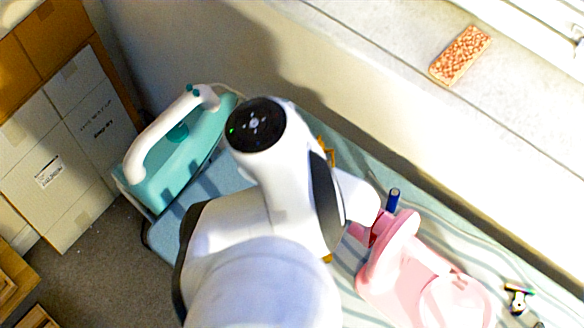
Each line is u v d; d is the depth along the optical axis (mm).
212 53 1471
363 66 1104
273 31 1216
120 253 2037
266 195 682
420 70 1005
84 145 1877
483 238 1114
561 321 1042
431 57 1016
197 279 506
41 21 1532
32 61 1573
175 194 1157
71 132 1806
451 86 991
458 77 992
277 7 1074
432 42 1030
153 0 1468
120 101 1911
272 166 673
